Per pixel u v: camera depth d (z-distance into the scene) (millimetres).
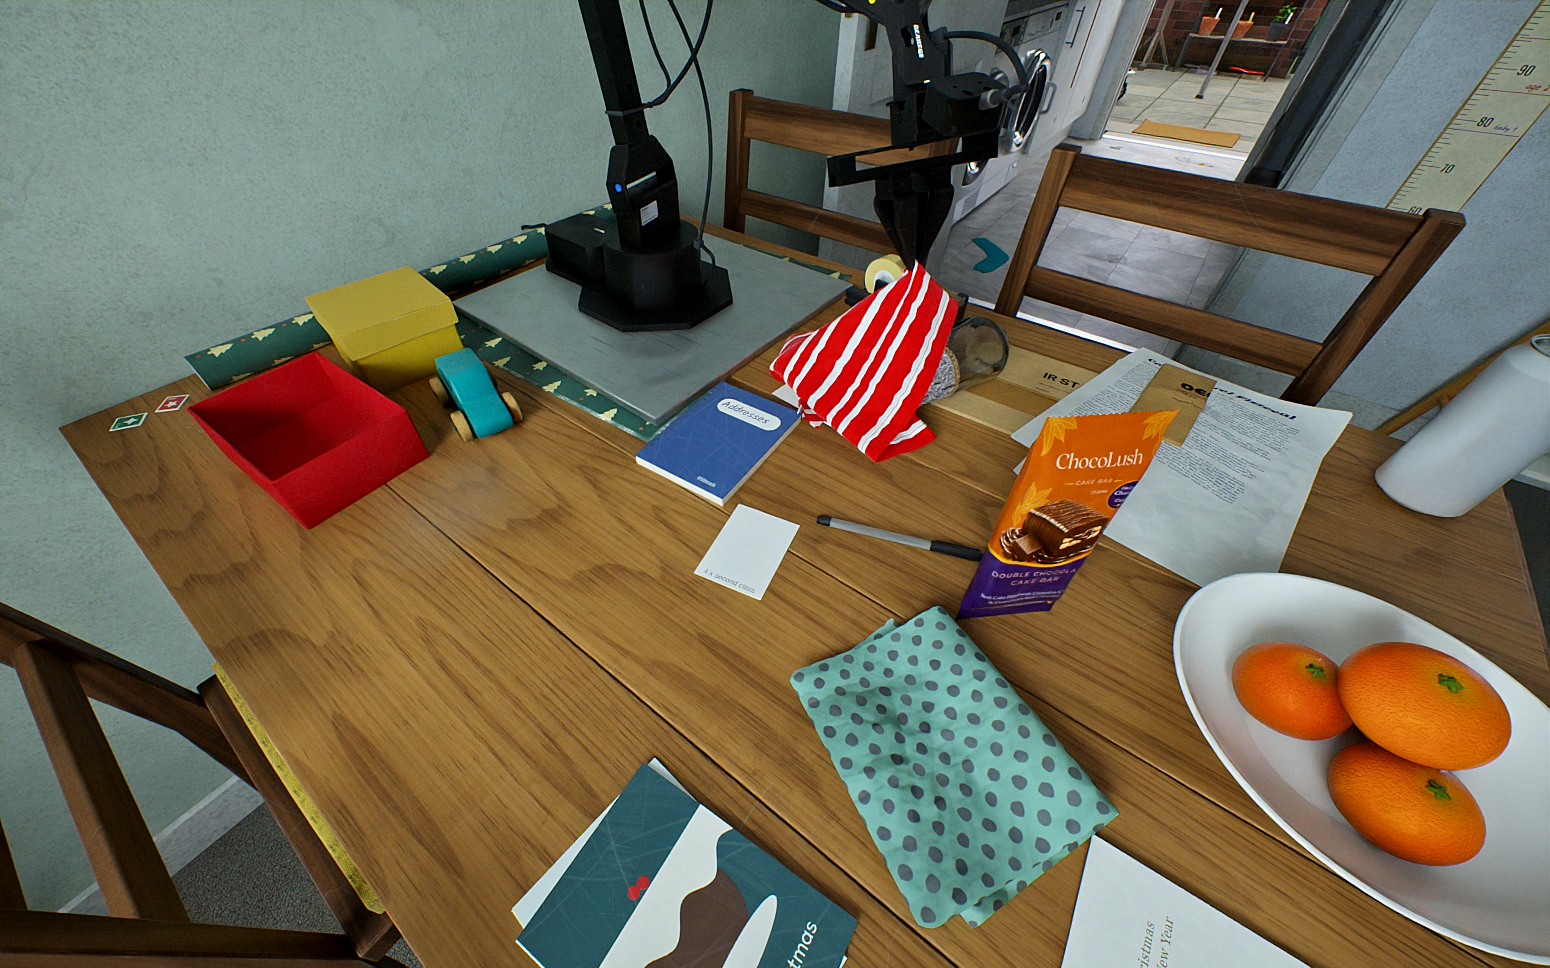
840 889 322
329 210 734
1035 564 388
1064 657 423
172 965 380
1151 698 401
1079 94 3607
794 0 1235
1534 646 430
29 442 611
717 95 1176
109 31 538
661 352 691
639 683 408
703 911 311
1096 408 626
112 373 639
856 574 475
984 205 3108
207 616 446
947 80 431
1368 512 526
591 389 658
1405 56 1337
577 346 701
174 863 935
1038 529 364
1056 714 393
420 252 845
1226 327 747
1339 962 300
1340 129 1450
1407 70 1347
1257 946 301
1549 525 1490
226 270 679
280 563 482
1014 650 427
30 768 736
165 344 664
